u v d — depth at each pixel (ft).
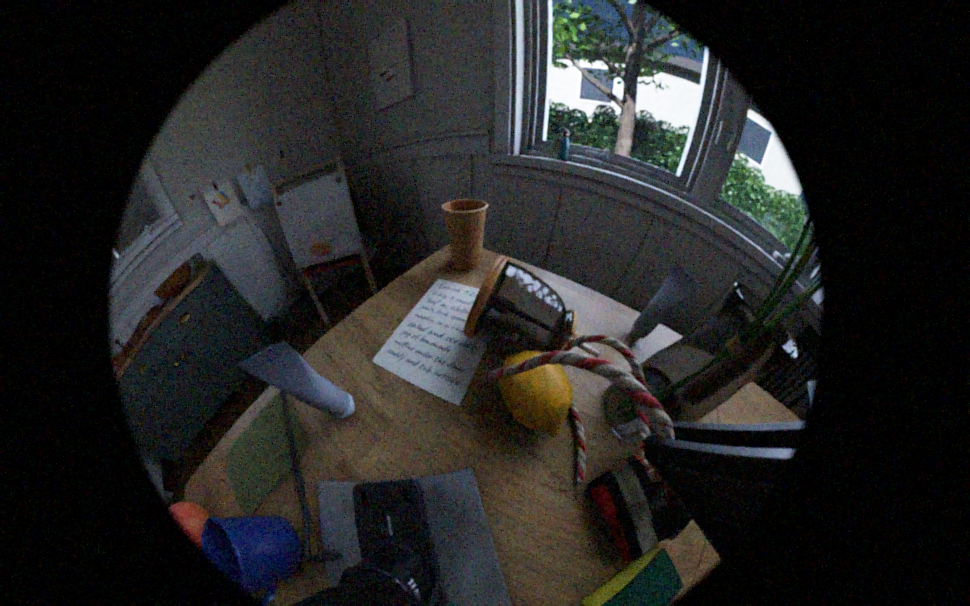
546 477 0.488
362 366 0.823
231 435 0.469
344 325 1.005
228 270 2.501
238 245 2.538
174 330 1.106
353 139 3.174
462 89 1.559
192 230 1.431
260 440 0.498
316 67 1.587
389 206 4.161
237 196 2.063
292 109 1.948
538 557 0.292
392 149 2.847
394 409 0.687
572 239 2.258
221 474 0.309
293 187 3.089
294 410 0.639
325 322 4.230
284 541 0.204
